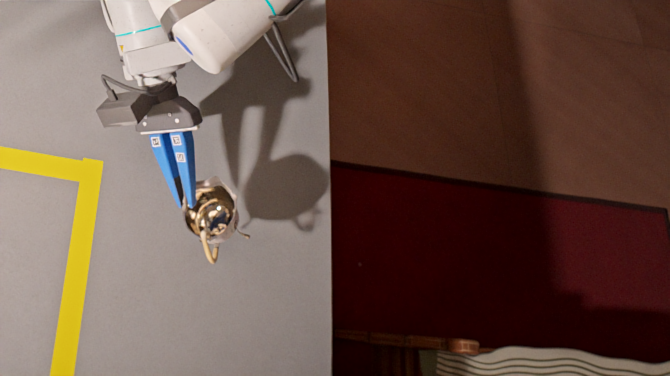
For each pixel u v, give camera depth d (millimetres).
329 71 2182
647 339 1929
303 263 1054
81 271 995
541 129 2218
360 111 2134
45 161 1062
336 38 2245
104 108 897
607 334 1917
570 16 2471
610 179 2174
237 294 1016
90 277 994
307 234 1077
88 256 1007
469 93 2234
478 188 2072
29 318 954
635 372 1389
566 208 2091
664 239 2098
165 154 972
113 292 989
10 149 1062
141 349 959
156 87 956
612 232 2078
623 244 2065
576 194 2126
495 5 2430
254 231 1066
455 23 2359
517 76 2301
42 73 1130
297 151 1141
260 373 969
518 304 1919
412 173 2059
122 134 1104
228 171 1105
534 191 2100
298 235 1074
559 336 1892
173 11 663
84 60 1153
